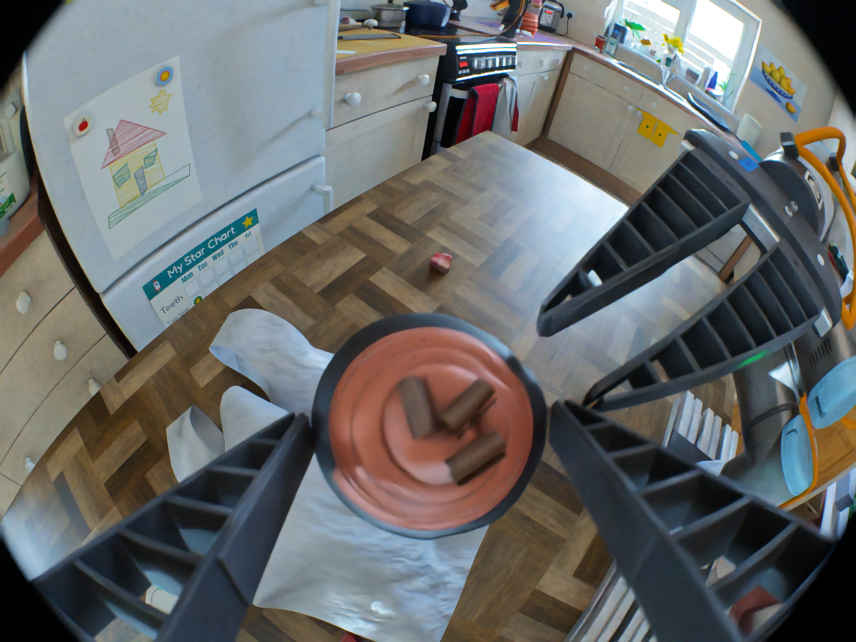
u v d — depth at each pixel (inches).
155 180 18.68
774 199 4.11
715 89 66.88
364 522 10.87
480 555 13.59
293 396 15.64
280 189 29.79
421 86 41.09
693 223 4.24
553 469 16.42
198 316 18.71
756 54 43.52
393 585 10.46
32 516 7.84
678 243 4.10
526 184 31.39
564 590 12.55
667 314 24.30
